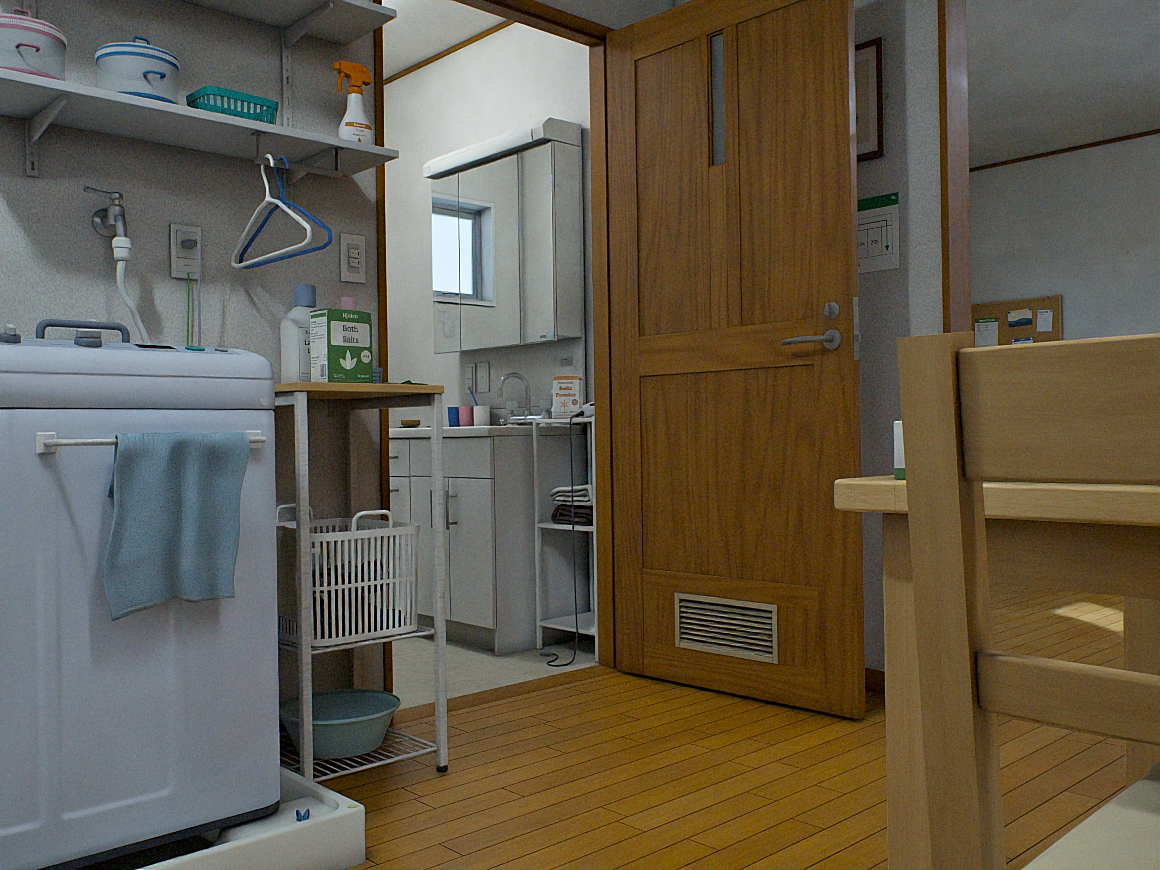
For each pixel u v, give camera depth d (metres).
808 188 2.715
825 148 2.672
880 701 2.830
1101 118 5.542
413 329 4.624
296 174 2.450
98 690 1.617
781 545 2.786
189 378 1.717
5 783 1.527
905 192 2.850
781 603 2.783
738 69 2.870
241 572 1.777
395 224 4.722
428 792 2.162
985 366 0.573
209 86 2.167
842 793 2.117
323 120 2.562
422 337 4.573
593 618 3.617
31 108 2.023
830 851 1.826
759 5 2.813
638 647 3.152
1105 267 5.977
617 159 3.192
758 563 2.840
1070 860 0.696
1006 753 2.360
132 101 2.008
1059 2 4.020
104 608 1.624
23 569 1.545
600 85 3.283
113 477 1.615
